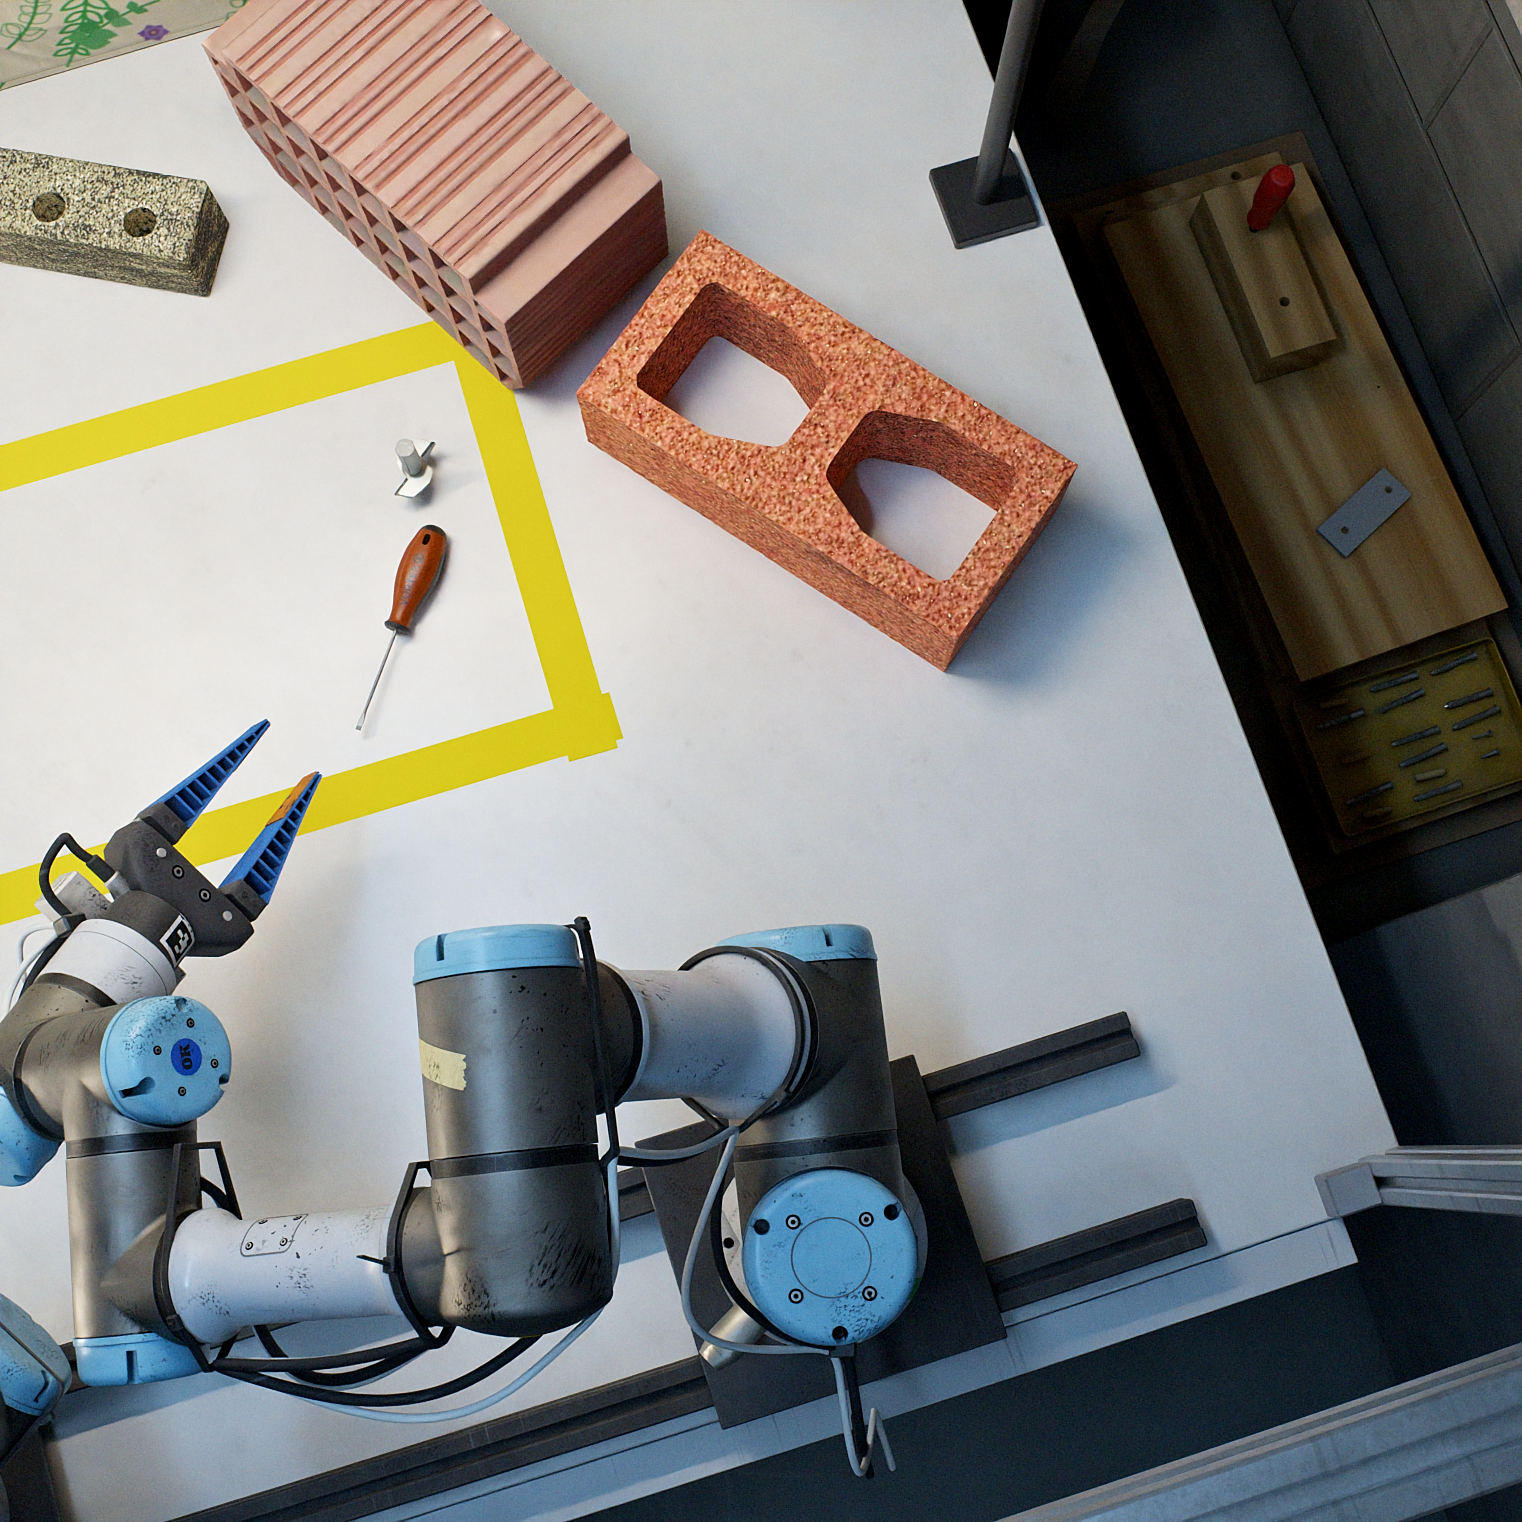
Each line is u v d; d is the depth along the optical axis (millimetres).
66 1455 1228
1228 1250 1251
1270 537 2012
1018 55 1195
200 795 1155
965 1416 1927
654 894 1300
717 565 1347
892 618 1290
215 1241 920
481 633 1338
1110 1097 1271
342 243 1398
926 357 1377
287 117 1270
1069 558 1346
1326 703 2019
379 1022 1284
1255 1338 1940
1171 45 2234
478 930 872
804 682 1330
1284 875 1300
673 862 1305
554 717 1325
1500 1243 1478
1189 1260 1249
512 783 1316
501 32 1241
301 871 1305
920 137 1413
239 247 1398
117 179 1339
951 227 1386
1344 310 2063
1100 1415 1926
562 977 880
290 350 1382
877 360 1282
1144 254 2077
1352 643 1988
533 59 1237
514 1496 1225
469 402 1372
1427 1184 1159
